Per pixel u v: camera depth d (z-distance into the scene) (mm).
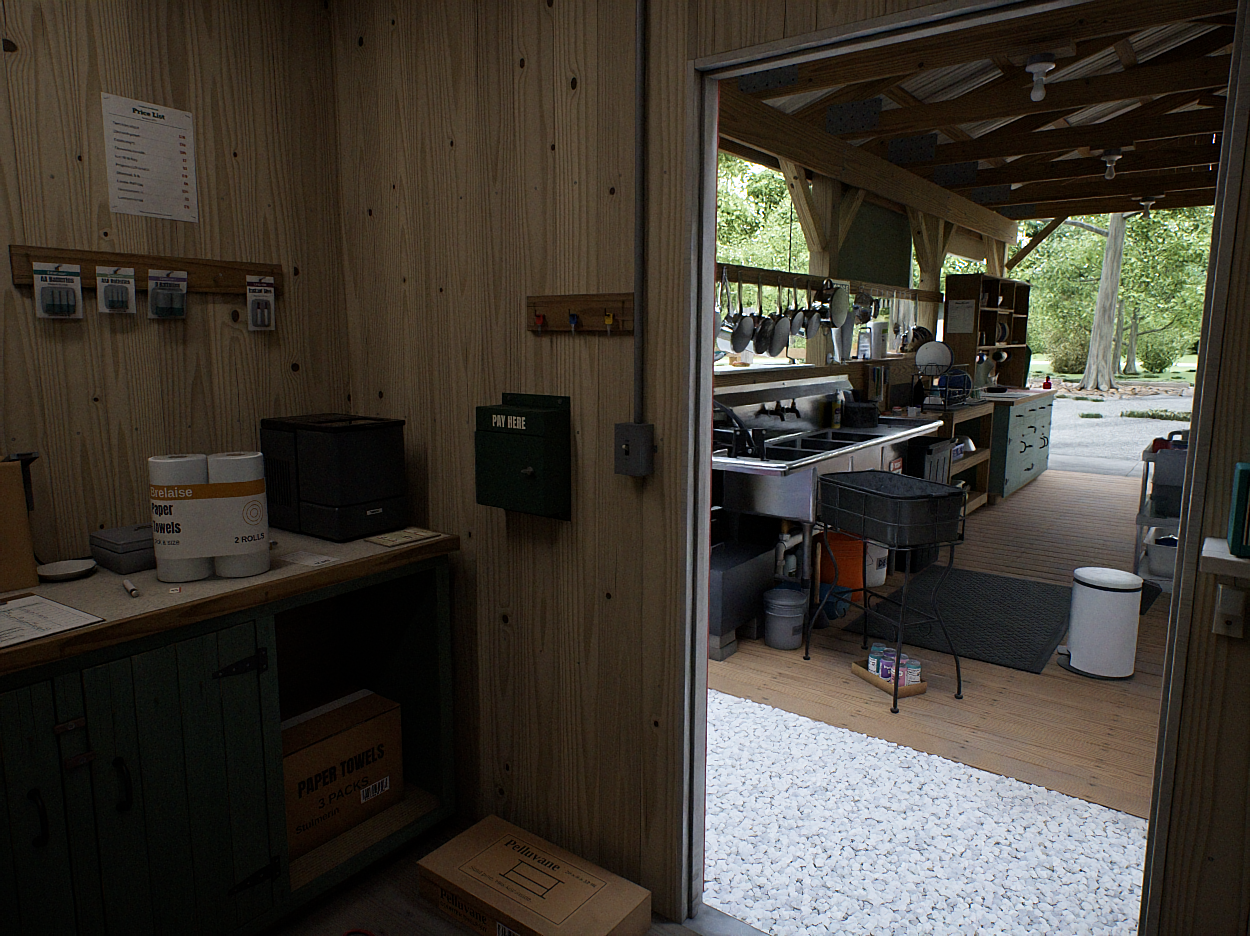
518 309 2169
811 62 4132
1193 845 1399
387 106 2377
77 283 1982
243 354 2356
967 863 2344
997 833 2483
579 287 2038
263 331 2397
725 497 4238
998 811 2592
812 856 2373
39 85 1914
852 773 2811
